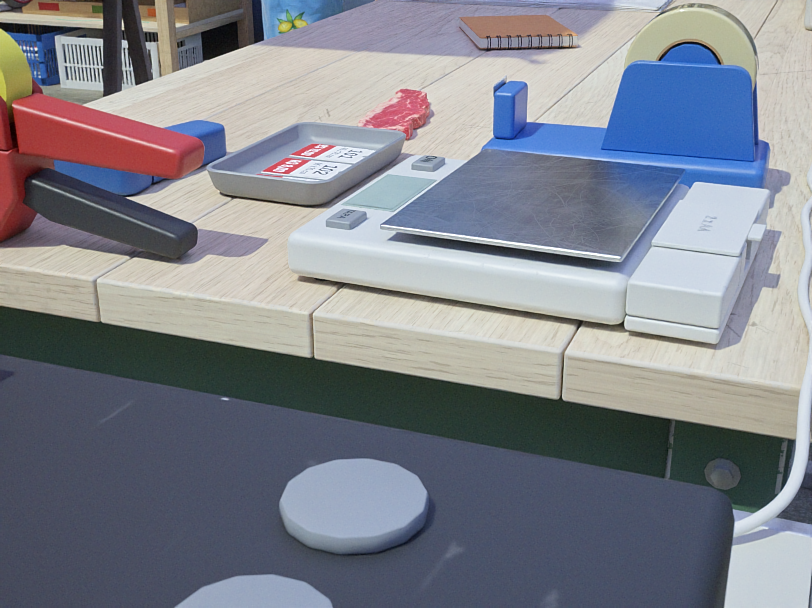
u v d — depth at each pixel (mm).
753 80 655
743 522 406
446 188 588
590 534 148
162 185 716
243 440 171
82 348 644
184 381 626
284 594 132
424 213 551
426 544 146
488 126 848
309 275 557
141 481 161
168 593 137
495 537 147
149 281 566
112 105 921
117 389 187
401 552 145
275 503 155
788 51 1113
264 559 143
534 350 493
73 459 166
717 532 149
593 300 500
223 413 179
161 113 894
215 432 173
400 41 1179
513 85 717
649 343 495
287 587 133
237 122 865
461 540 147
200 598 131
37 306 591
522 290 512
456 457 166
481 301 524
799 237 618
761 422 467
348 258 543
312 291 552
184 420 177
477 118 871
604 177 604
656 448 534
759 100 920
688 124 665
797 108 894
